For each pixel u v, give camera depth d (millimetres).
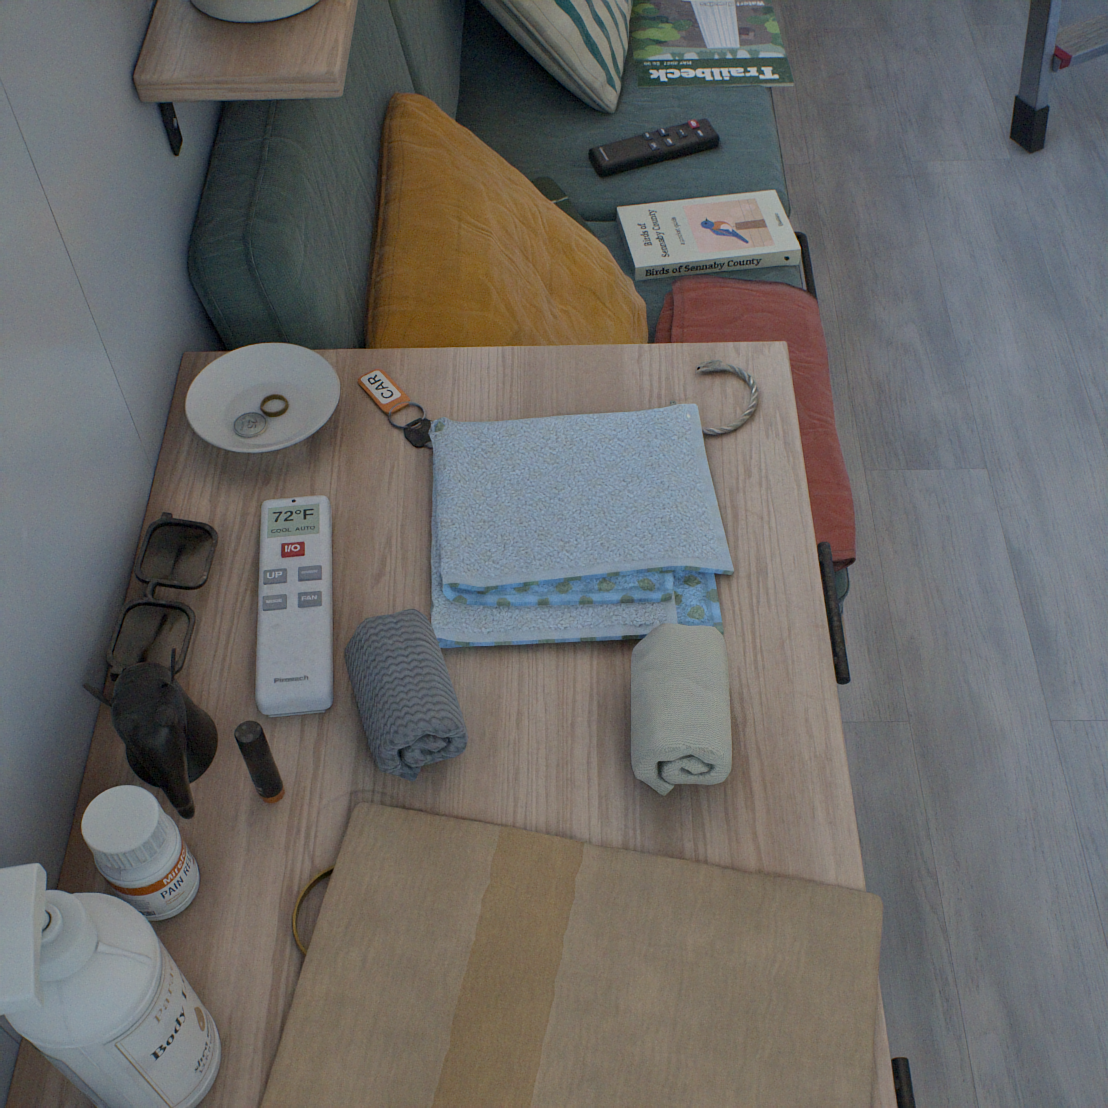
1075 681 1729
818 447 1331
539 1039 660
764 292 1474
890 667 1753
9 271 671
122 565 837
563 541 831
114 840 651
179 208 965
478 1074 650
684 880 707
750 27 1816
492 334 1134
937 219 2279
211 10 883
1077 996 1489
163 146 928
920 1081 1442
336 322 1063
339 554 853
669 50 1784
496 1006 668
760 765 752
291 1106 647
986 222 2269
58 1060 564
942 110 2459
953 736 1689
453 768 759
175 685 707
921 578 1836
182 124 974
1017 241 2237
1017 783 1647
